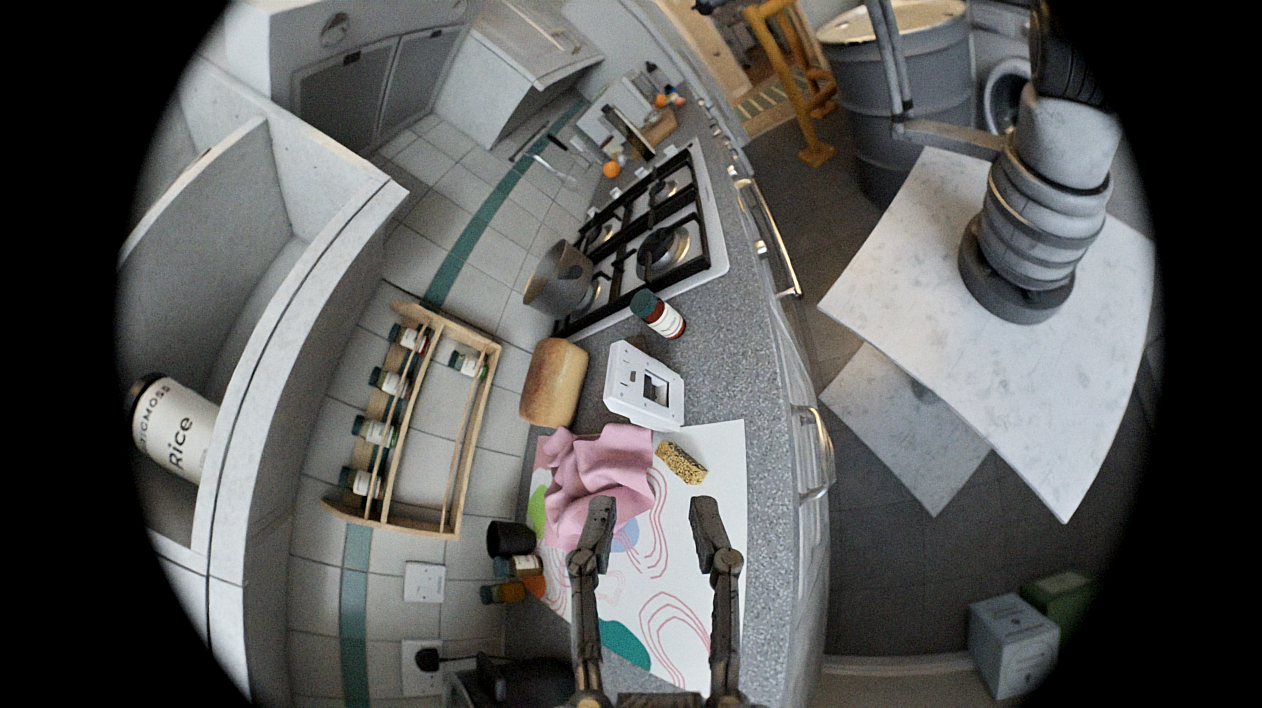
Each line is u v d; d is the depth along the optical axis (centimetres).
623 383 26.9
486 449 51.8
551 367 45.4
